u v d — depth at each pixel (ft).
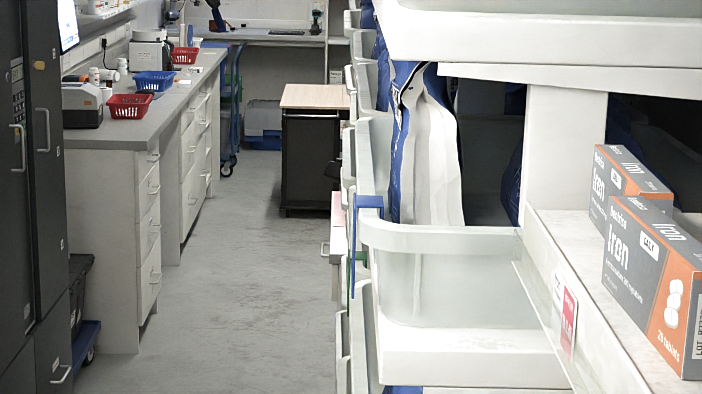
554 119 2.289
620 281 1.683
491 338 2.466
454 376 2.415
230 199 23.424
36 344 11.116
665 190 1.796
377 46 5.623
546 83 2.255
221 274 18.566
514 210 3.304
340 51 28.989
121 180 14.522
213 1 27.298
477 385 2.421
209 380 14.359
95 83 18.726
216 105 24.657
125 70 20.010
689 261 1.419
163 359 14.990
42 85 11.105
